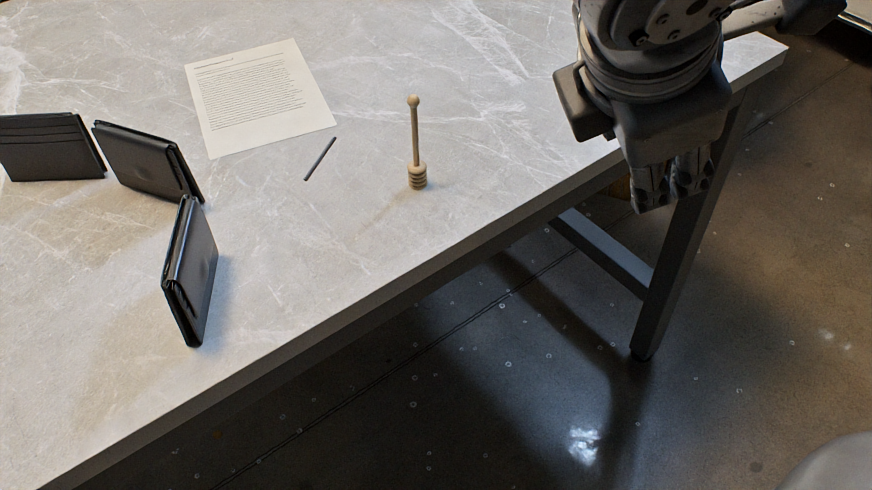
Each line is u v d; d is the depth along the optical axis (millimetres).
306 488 1222
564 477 1220
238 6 955
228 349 555
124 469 543
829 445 166
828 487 150
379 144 731
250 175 703
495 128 744
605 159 713
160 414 516
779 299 1477
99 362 550
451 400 1335
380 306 633
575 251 1593
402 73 823
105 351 558
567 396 1333
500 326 1453
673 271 1150
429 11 926
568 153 711
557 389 1344
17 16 962
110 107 796
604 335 1428
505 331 1444
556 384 1352
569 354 1399
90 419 515
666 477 1213
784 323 1433
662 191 406
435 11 925
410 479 1228
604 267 1316
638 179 393
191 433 569
